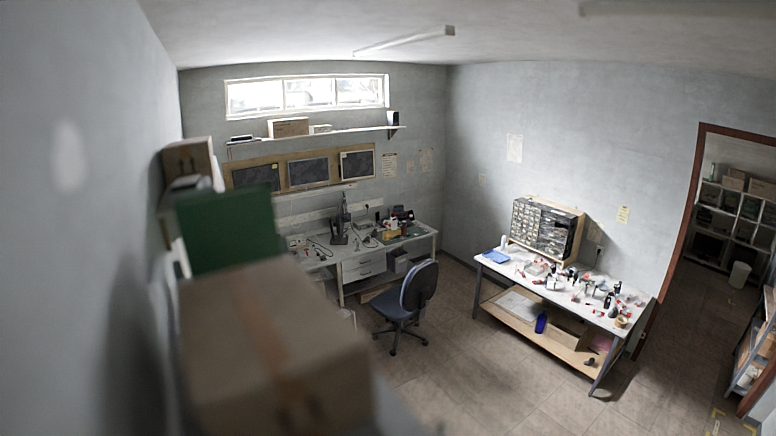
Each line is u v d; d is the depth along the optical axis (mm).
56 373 188
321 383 420
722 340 2183
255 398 359
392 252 3965
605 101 2304
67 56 302
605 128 2367
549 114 2836
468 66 3587
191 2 870
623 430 1676
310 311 526
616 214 2424
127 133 684
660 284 2100
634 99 2069
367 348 457
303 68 2991
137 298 555
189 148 1185
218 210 800
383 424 503
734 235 3271
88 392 235
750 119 1274
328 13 1334
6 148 172
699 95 1580
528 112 3042
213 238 808
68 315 252
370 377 480
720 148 3388
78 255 320
